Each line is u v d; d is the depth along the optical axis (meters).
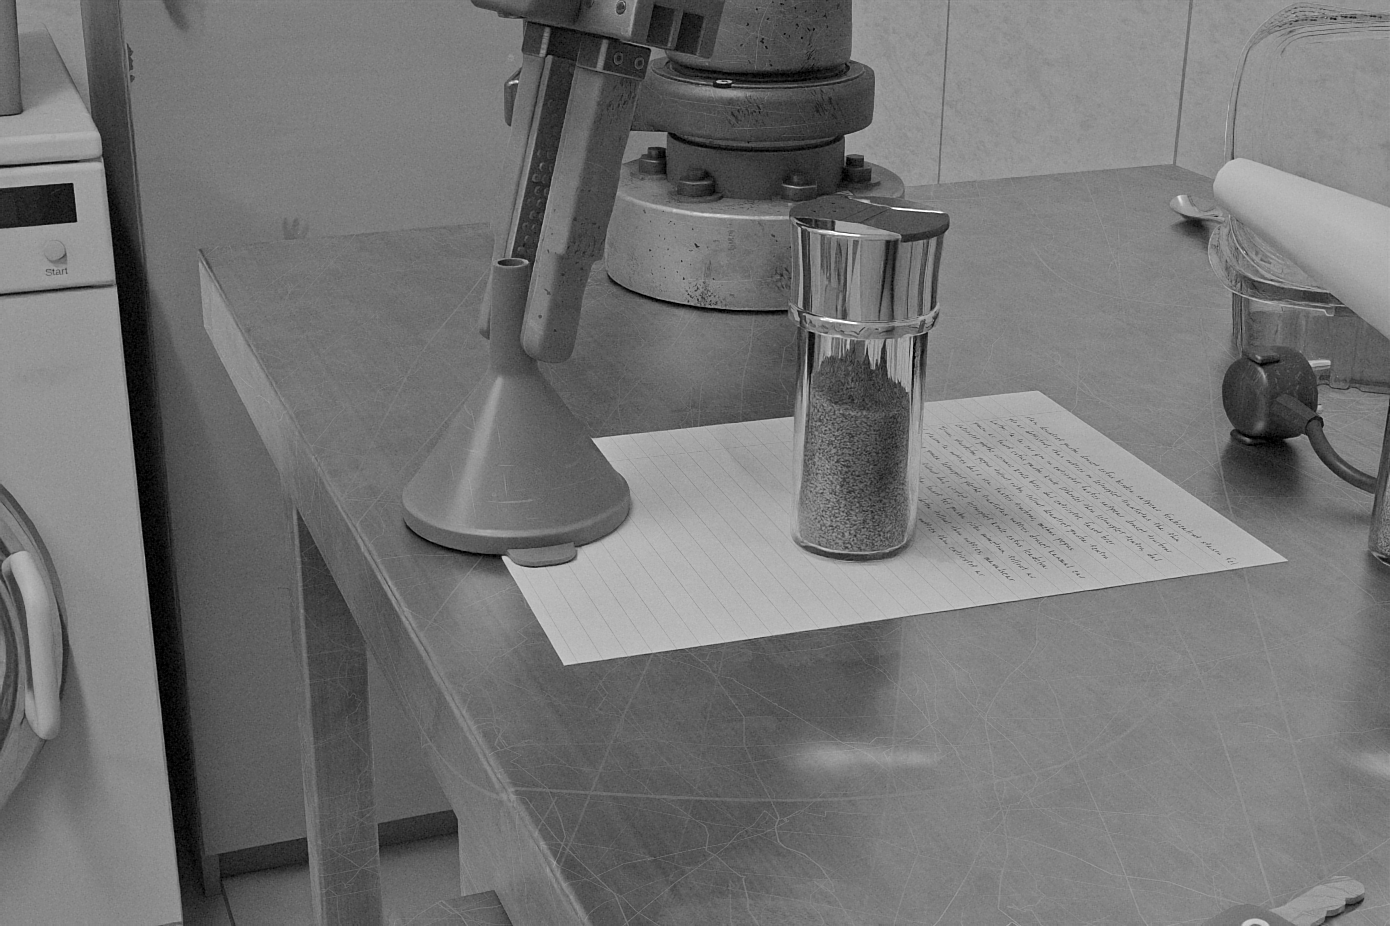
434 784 2.035
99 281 1.529
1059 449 0.742
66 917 1.721
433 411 0.774
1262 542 0.663
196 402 1.793
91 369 1.555
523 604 0.612
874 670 0.573
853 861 0.479
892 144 1.556
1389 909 0.462
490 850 0.538
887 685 0.564
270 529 1.865
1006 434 0.756
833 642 0.590
